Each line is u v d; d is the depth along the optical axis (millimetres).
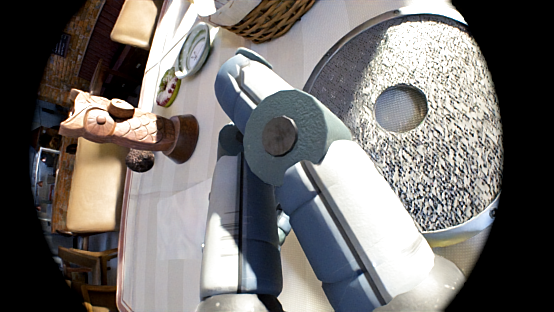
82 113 198
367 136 129
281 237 105
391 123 132
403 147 114
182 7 477
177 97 367
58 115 5927
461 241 89
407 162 112
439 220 98
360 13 161
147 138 251
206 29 293
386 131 122
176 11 503
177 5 512
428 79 110
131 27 883
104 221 751
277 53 217
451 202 95
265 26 197
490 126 87
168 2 583
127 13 886
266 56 227
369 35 143
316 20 190
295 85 192
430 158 104
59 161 4299
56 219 4072
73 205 718
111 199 801
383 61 130
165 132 273
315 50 185
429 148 105
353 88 141
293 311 150
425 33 116
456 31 104
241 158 52
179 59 349
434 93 107
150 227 343
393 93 134
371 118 128
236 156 53
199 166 274
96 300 1103
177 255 247
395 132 129
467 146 93
